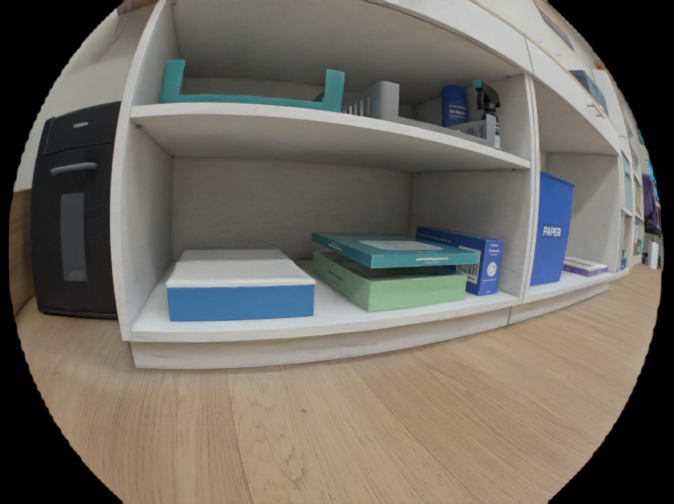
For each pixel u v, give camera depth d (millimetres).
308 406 369
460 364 483
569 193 705
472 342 569
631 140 1730
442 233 733
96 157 463
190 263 530
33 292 510
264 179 838
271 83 792
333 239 643
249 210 839
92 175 467
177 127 404
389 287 516
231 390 385
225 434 294
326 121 403
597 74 1486
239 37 511
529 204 577
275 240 878
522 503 160
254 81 775
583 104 623
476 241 626
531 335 584
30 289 489
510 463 236
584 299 831
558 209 692
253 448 279
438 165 756
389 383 432
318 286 650
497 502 180
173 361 409
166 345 402
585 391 331
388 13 415
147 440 247
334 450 289
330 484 237
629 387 257
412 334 549
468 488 214
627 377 300
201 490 200
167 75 317
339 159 811
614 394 278
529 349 518
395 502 211
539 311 703
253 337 417
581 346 494
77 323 472
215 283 422
